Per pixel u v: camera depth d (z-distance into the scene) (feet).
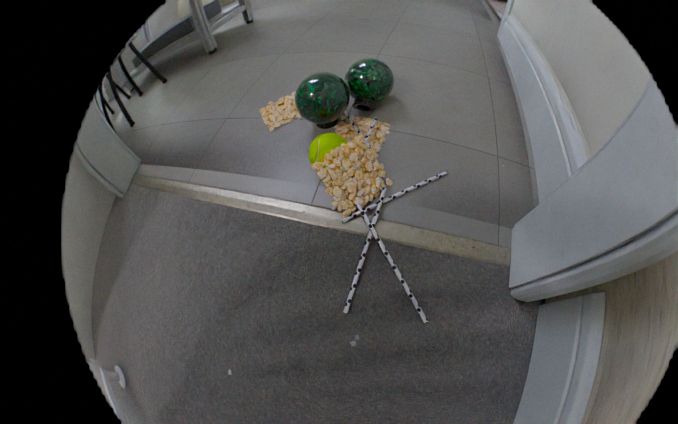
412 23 2.105
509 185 1.312
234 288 1.095
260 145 1.399
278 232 1.198
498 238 1.198
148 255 1.137
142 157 1.446
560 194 0.783
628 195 0.399
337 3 2.479
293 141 1.402
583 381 0.558
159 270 1.106
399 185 1.293
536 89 1.318
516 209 1.258
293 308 1.072
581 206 0.639
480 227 1.218
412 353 1.011
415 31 2.005
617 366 0.432
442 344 1.024
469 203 1.264
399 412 0.913
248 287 1.099
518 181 1.325
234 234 1.193
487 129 1.464
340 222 1.208
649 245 0.314
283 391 0.933
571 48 0.797
